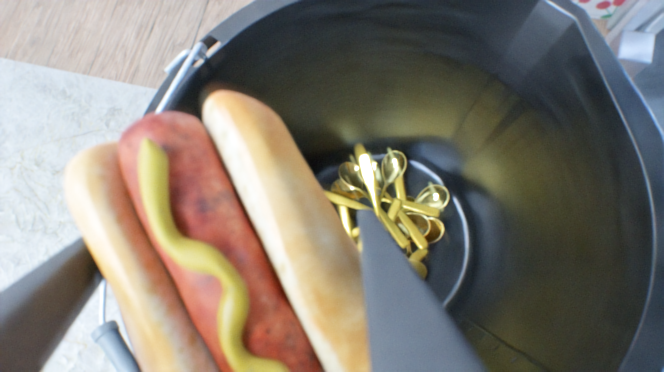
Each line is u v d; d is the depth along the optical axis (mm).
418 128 417
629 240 219
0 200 565
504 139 330
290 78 326
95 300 513
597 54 229
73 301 90
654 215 206
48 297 83
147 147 76
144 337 83
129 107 574
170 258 83
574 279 257
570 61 244
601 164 241
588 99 239
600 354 208
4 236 551
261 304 85
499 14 258
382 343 58
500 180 364
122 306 85
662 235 203
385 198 464
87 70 601
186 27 595
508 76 284
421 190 475
